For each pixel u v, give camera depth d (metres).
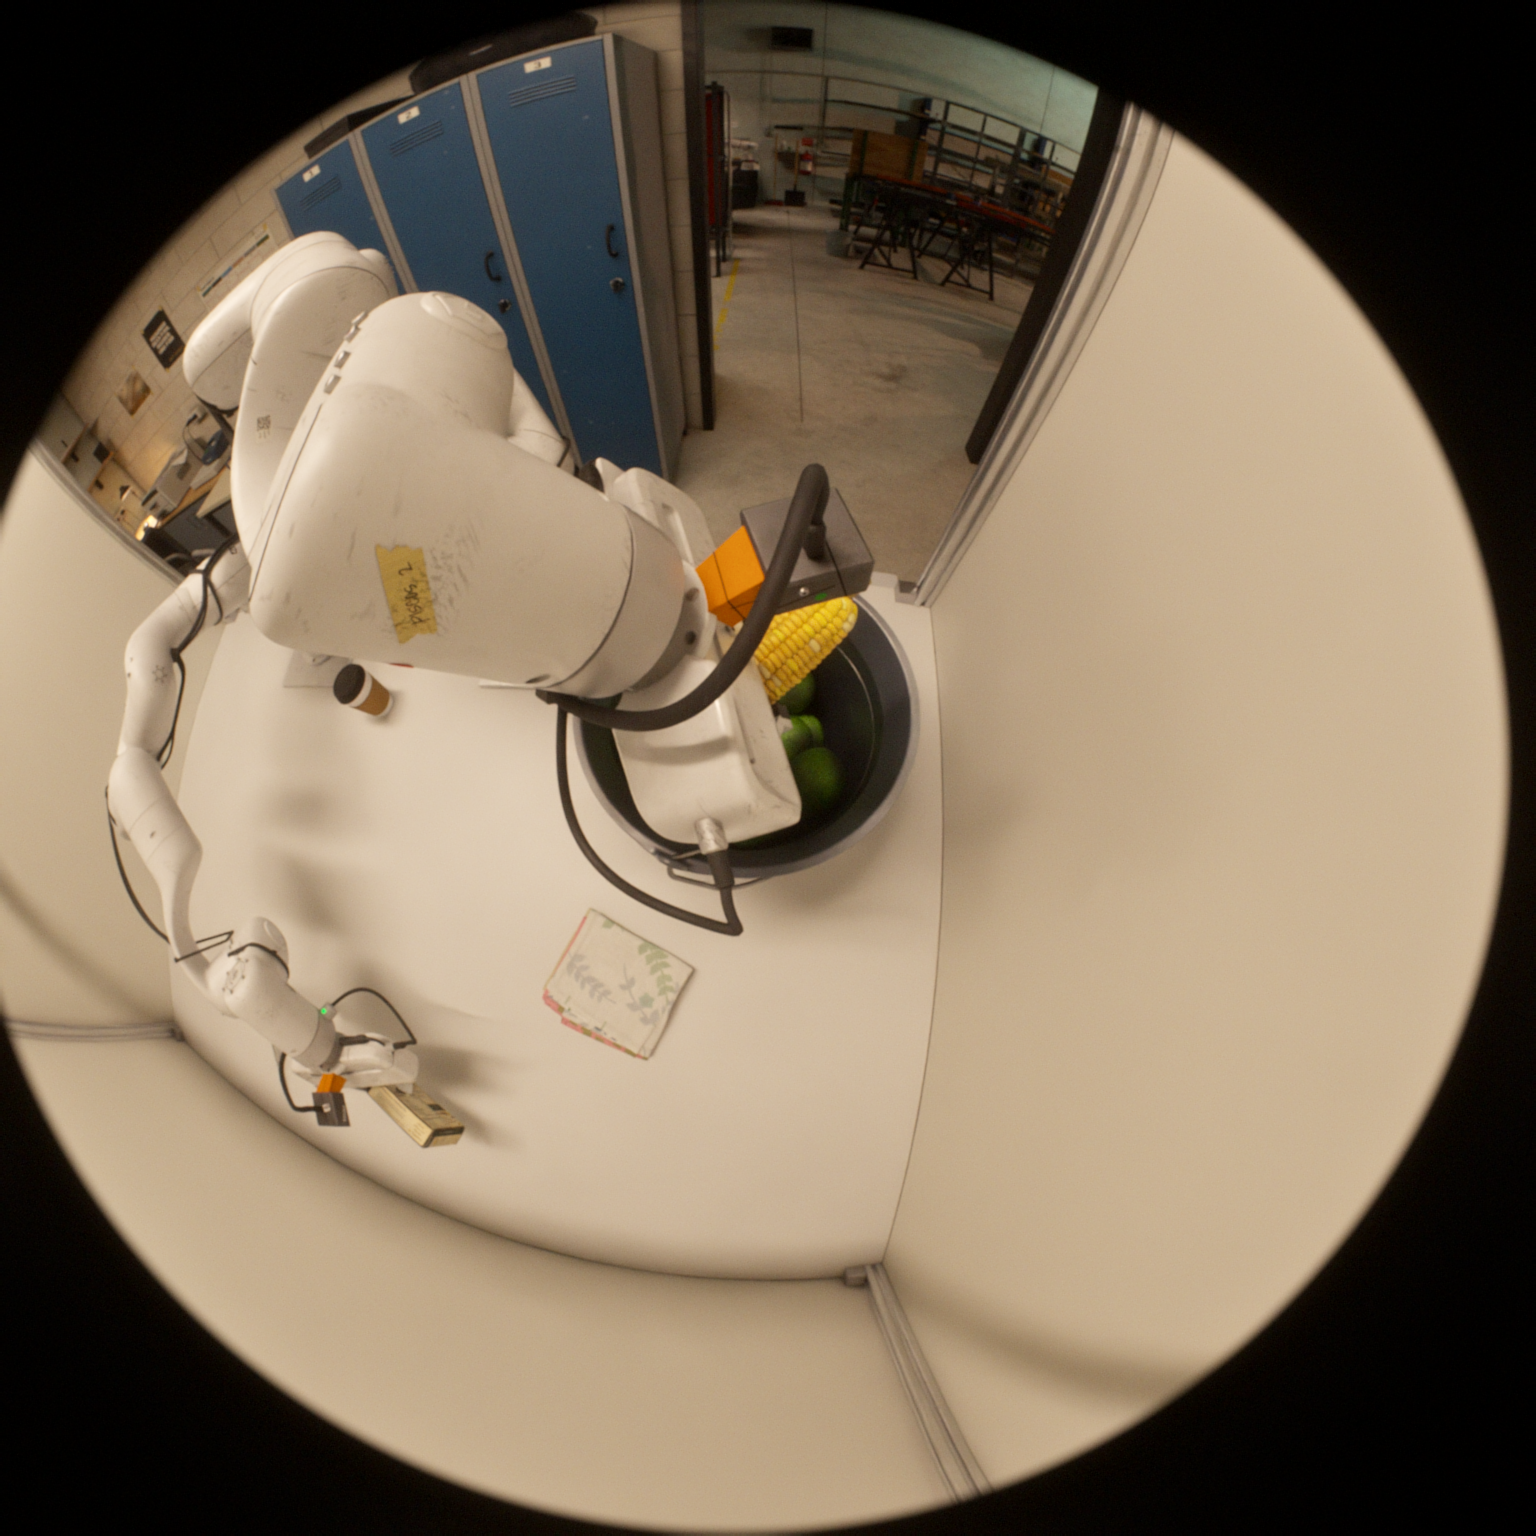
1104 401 0.237
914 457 1.797
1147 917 0.233
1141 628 0.255
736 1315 0.356
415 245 0.508
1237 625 0.163
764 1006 0.566
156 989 0.451
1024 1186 0.259
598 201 0.532
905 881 0.605
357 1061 0.355
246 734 0.662
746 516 0.177
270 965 0.319
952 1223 0.335
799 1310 0.365
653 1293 0.393
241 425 0.101
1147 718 0.253
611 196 0.522
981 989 0.448
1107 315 0.185
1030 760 0.415
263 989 0.286
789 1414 0.152
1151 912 0.230
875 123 1.758
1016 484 0.413
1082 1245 0.156
